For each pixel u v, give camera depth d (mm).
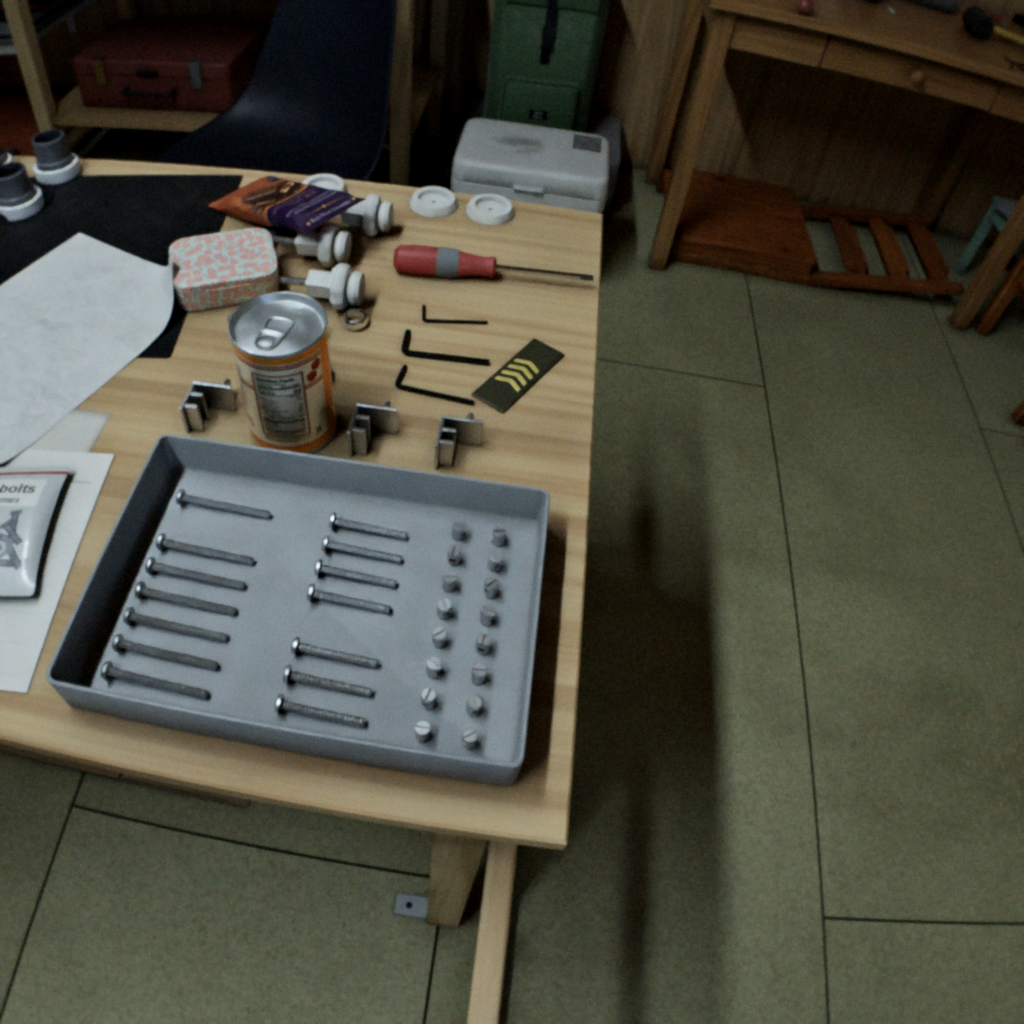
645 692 1324
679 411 1750
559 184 1713
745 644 1398
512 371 691
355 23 1430
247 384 556
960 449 1776
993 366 2000
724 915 1105
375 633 523
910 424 1810
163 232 783
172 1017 949
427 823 453
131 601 518
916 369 1946
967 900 1132
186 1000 965
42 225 780
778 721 1309
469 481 564
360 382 670
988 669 1406
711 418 1747
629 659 1360
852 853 1174
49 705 469
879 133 2200
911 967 1065
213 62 1791
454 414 656
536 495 568
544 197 1742
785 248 2069
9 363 649
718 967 1057
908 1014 1022
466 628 532
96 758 453
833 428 1770
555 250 818
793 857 1166
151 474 554
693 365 1853
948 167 2159
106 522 558
